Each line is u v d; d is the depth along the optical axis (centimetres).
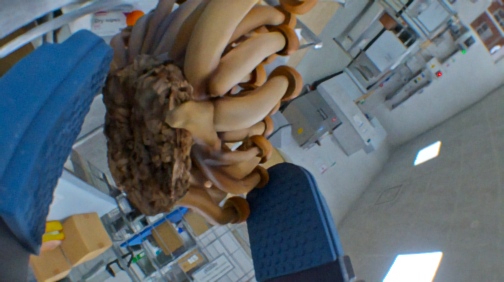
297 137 404.0
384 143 530.0
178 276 263.0
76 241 34.9
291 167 9.4
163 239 98.8
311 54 281.2
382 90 485.6
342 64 442.0
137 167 5.8
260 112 5.9
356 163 459.9
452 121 338.9
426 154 335.5
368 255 223.9
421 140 416.6
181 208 105.4
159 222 98.6
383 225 260.2
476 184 152.9
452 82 319.5
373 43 395.9
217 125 5.3
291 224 8.1
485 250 86.3
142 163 5.5
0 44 17.3
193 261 250.9
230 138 6.5
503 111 174.8
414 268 144.6
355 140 419.8
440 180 229.4
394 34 345.2
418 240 174.6
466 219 133.1
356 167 455.3
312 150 428.8
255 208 9.9
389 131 525.1
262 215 9.3
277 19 7.0
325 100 433.4
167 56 5.0
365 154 482.7
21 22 6.2
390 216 266.8
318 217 7.6
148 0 58.9
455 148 253.5
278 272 7.6
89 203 39.0
